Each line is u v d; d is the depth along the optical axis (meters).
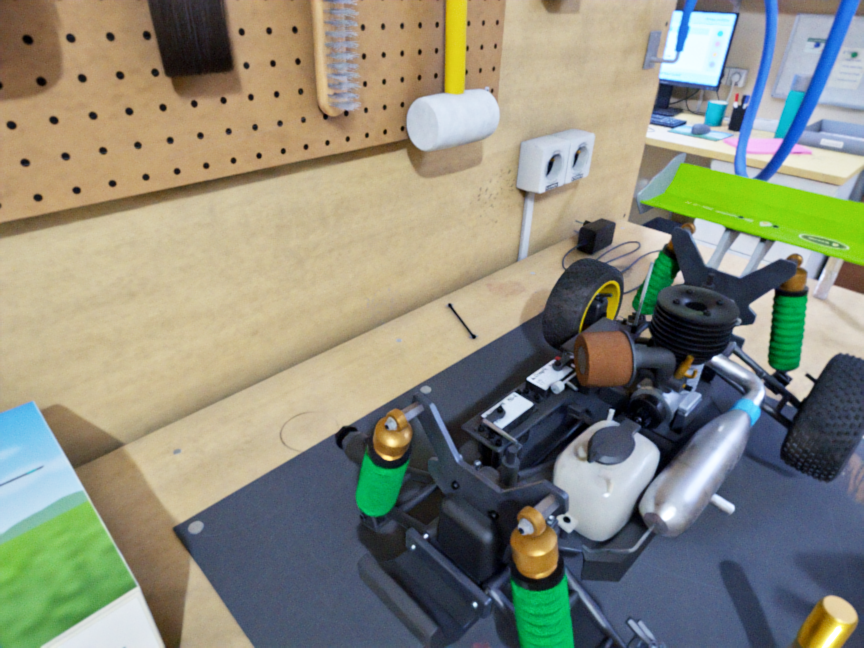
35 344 0.458
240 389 0.628
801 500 0.500
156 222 0.488
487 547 0.313
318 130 0.541
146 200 0.475
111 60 0.398
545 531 0.263
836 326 0.766
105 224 0.460
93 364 0.498
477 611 0.316
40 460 0.387
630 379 0.398
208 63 0.422
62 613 0.296
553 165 0.853
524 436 0.427
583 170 0.895
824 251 0.473
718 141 2.150
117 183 0.433
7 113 0.369
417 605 0.289
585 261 0.612
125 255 0.481
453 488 0.329
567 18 0.781
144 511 0.472
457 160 0.735
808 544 0.460
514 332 0.727
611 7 0.845
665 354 0.406
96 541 0.333
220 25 0.415
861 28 2.144
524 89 0.775
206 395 0.598
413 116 0.598
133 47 0.405
